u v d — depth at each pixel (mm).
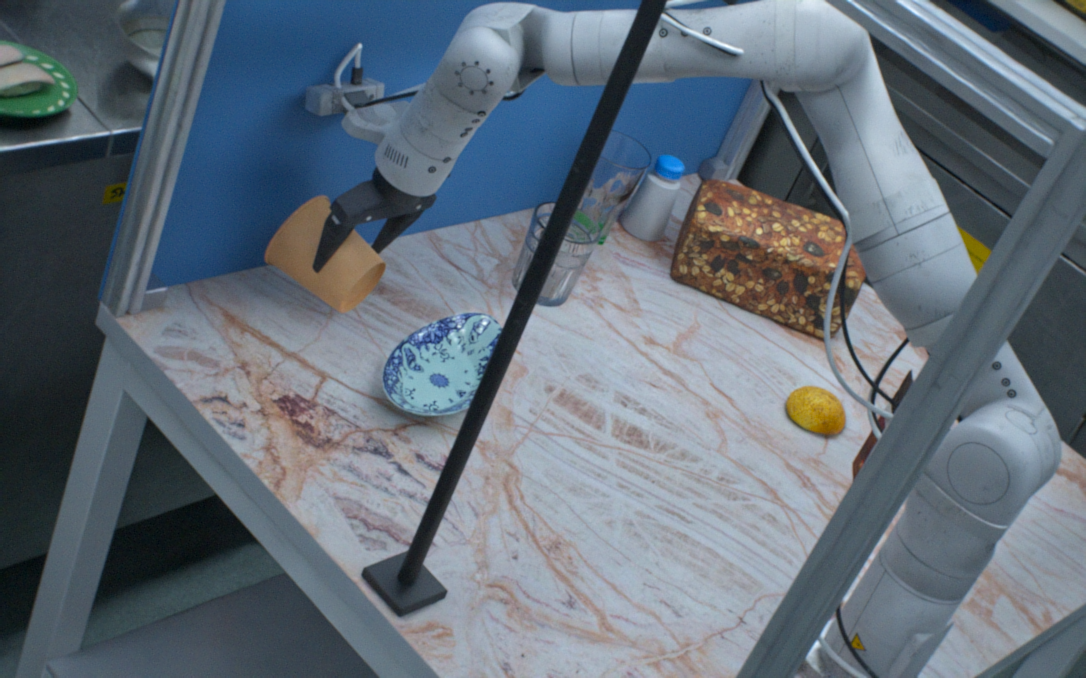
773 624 1298
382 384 1830
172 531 2669
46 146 1839
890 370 2289
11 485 2214
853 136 1629
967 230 2849
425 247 2133
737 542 1884
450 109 1696
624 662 1674
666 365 2112
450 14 1923
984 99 1095
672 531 1860
